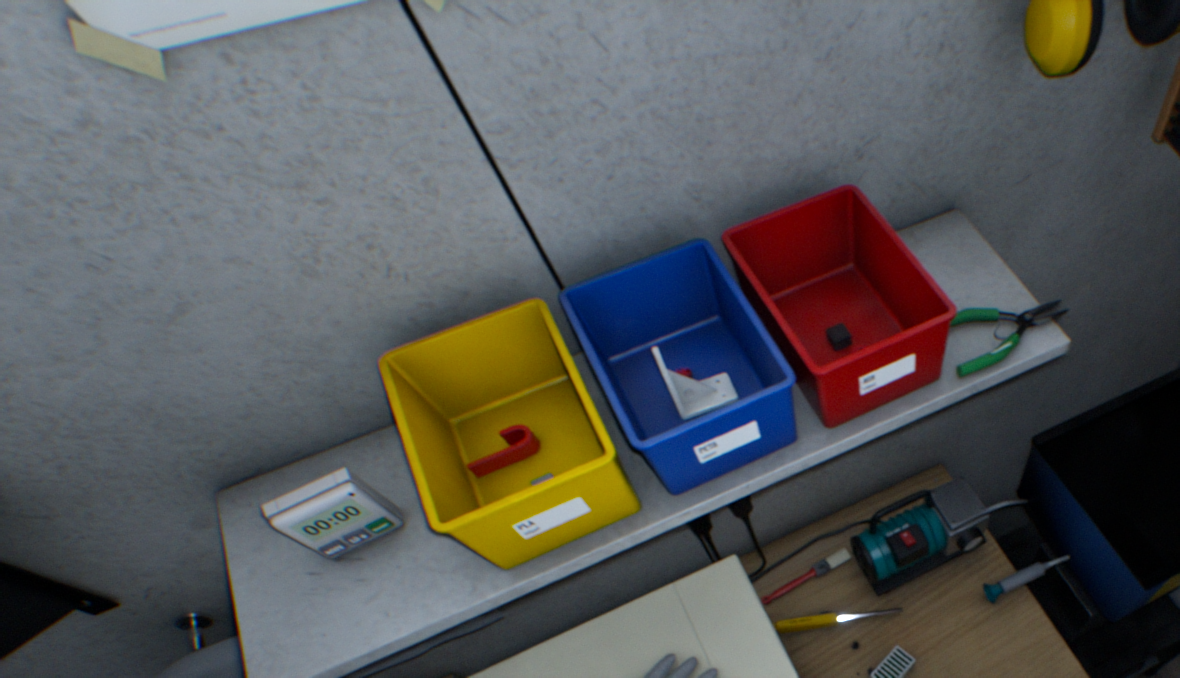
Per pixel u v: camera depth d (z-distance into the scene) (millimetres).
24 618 558
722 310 651
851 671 1062
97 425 509
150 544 609
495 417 622
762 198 620
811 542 1147
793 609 1105
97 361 476
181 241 444
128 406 508
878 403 621
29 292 428
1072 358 1142
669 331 656
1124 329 1146
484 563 565
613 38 466
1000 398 1135
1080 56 565
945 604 1108
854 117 599
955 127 658
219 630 730
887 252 620
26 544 556
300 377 552
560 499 519
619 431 619
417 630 543
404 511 586
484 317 561
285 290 496
